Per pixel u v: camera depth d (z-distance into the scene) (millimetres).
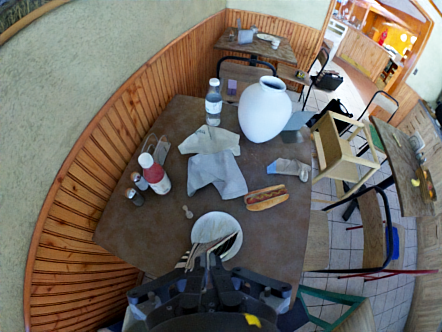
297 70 1579
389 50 2630
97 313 432
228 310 74
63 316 233
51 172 284
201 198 529
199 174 561
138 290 92
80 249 400
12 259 128
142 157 377
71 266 345
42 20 114
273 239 468
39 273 206
